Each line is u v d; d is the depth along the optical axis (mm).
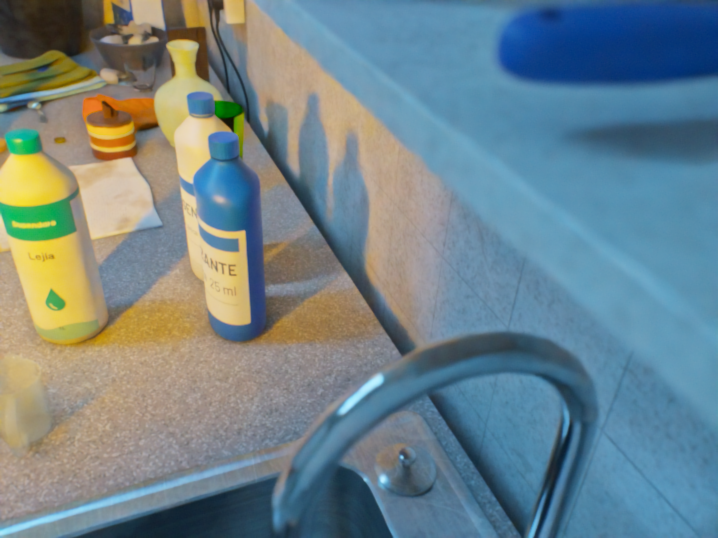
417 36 308
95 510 649
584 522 631
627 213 171
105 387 790
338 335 889
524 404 691
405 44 296
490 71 268
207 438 731
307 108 1225
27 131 733
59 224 755
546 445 667
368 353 861
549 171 191
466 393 812
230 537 713
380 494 678
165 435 732
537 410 671
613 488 582
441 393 882
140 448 716
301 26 342
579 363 363
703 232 164
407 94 242
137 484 674
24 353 833
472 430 816
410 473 691
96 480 680
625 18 197
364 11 343
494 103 237
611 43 194
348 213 1111
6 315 893
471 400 803
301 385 806
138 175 1246
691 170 195
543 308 629
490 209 200
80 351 840
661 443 517
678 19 199
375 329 904
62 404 765
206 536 698
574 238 166
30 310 832
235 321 842
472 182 207
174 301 936
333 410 321
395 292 973
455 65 273
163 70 1776
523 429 703
